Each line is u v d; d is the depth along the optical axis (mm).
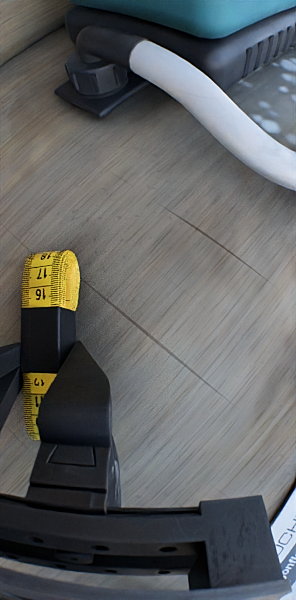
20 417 144
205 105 132
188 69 127
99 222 168
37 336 126
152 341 150
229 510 53
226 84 166
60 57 218
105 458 64
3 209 176
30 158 185
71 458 63
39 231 170
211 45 141
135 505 130
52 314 126
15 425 143
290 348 145
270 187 168
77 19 170
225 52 143
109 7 146
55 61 216
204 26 124
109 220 168
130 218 168
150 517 52
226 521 51
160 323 152
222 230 163
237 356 146
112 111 191
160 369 147
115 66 160
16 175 182
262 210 165
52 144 187
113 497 67
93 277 160
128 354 149
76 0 152
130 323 153
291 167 140
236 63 154
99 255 163
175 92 136
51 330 125
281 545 116
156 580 117
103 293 158
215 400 141
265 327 148
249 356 145
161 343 150
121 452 137
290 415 137
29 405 122
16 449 140
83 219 170
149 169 176
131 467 135
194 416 140
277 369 143
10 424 143
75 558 54
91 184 176
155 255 161
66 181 178
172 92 137
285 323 148
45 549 59
